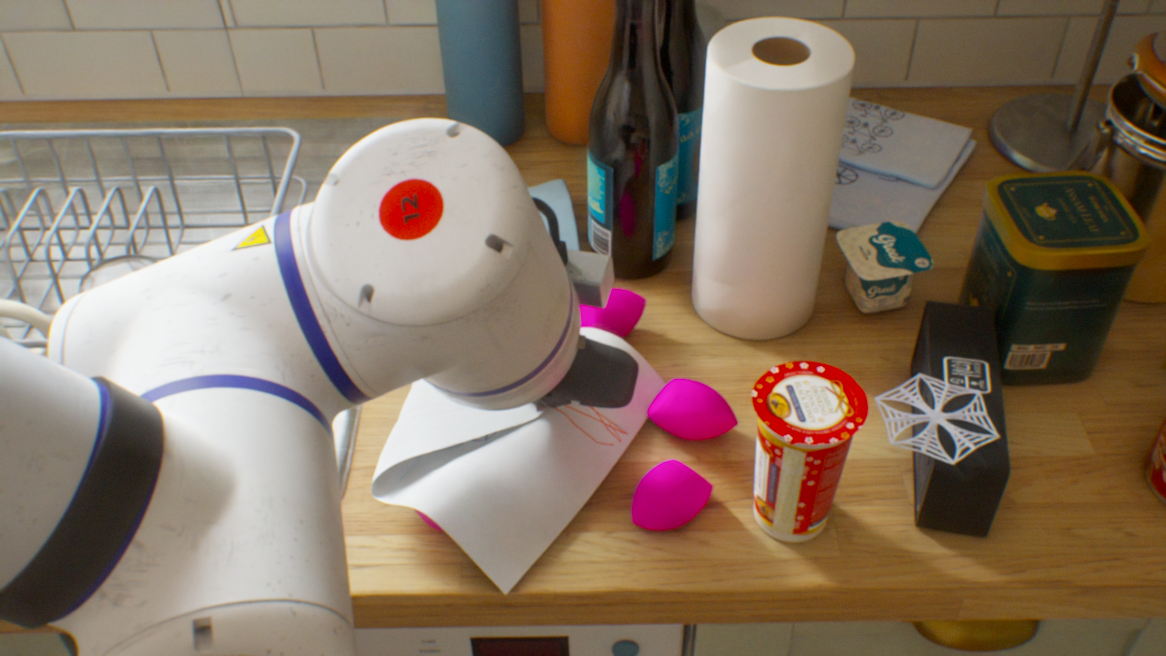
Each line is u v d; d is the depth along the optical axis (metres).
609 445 0.790
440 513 0.716
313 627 0.405
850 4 1.107
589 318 0.864
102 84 1.160
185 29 1.119
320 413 0.498
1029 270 0.775
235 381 0.471
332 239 0.497
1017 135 1.077
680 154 0.953
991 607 0.737
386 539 0.753
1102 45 1.015
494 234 0.486
